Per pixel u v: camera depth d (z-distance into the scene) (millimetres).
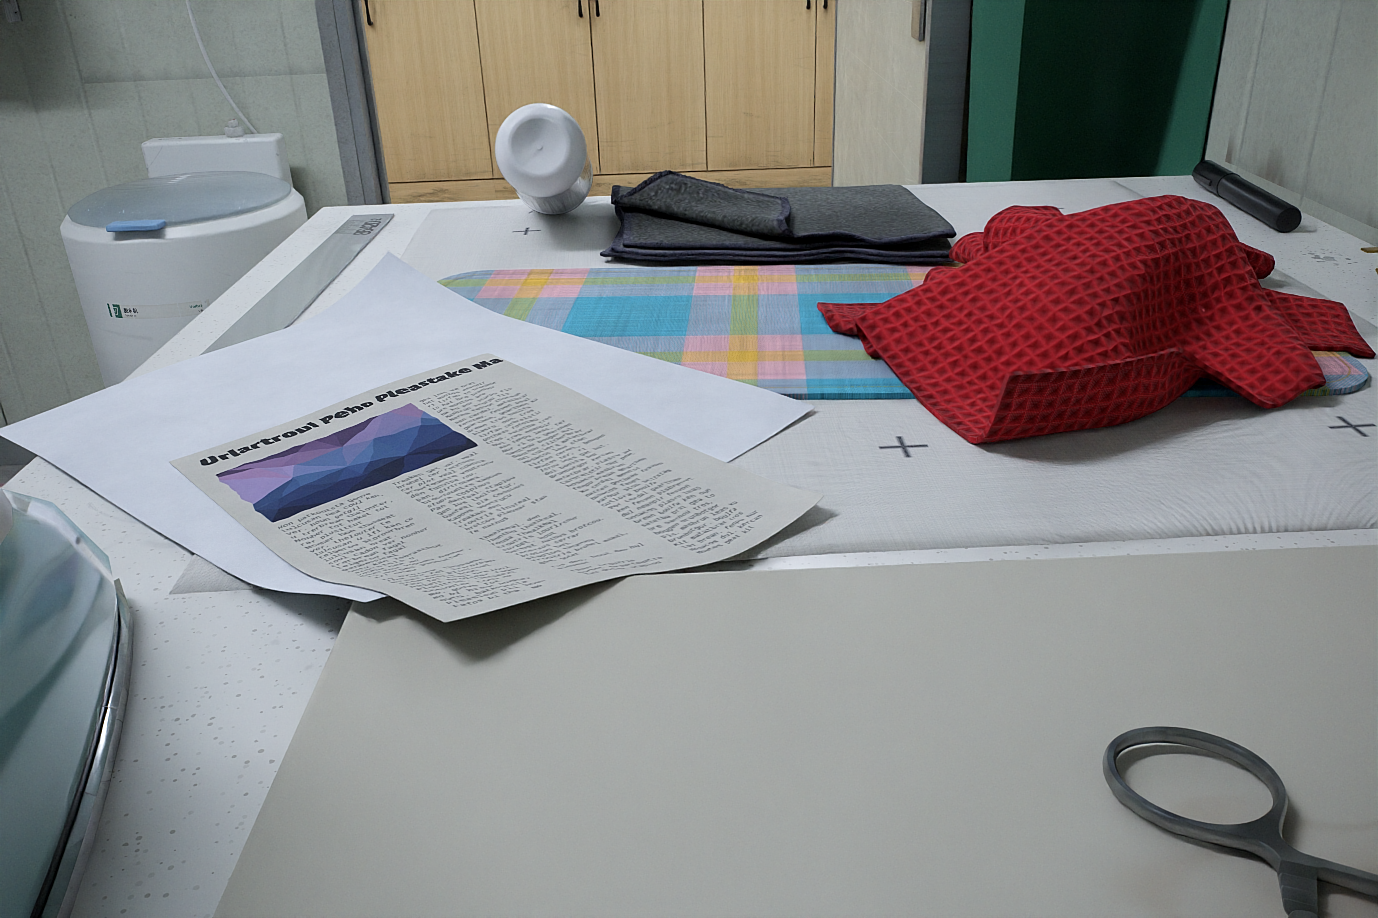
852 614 298
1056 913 208
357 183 2054
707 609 302
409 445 432
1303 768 240
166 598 345
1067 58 995
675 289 594
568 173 662
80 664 274
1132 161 1019
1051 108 1012
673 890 215
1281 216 672
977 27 1071
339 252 695
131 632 321
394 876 221
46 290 2131
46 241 2089
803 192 749
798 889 215
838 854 222
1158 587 305
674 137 4200
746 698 267
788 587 311
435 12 3981
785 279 604
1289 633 284
